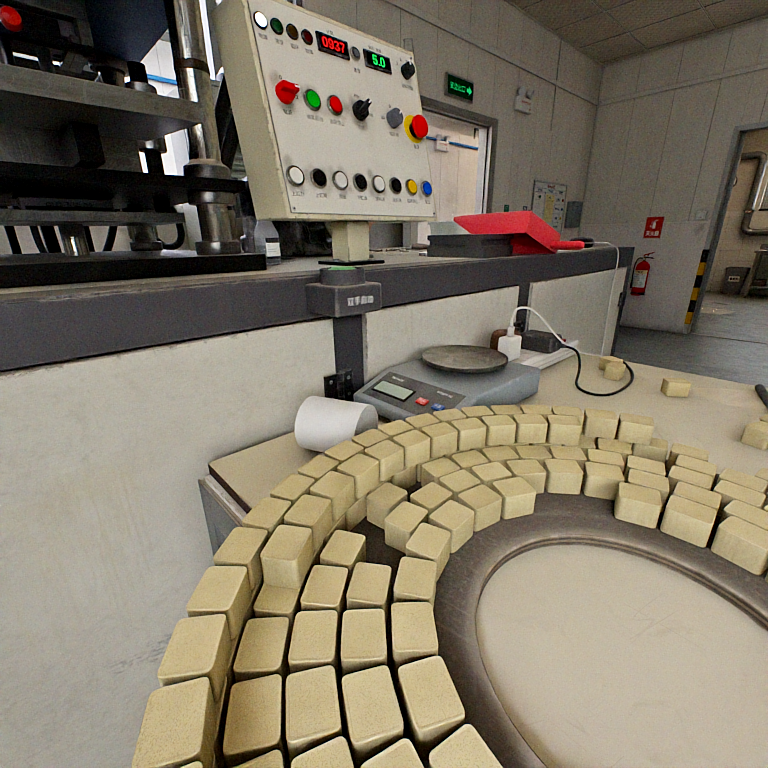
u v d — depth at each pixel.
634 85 4.574
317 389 0.610
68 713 0.477
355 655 0.222
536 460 0.411
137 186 0.533
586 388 0.698
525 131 4.026
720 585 0.294
